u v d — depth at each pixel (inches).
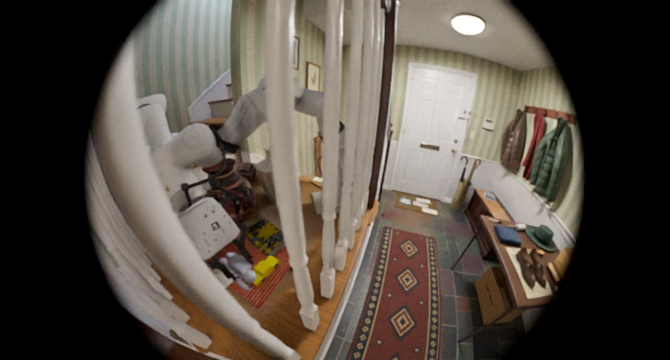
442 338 32.22
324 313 15.34
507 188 65.25
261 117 13.53
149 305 5.50
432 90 78.02
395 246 68.15
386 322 39.75
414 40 63.16
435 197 102.33
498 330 27.59
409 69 77.27
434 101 80.12
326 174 9.82
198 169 35.32
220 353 9.41
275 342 6.16
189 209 9.55
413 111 86.86
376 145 27.54
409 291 48.79
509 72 53.78
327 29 6.39
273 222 28.52
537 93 40.19
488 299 35.80
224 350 9.84
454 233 73.67
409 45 71.40
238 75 36.07
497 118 67.60
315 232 26.96
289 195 5.85
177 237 2.23
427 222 82.52
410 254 63.78
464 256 59.96
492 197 67.53
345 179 14.43
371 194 31.92
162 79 37.41
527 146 51.17
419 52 71.44
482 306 37.03
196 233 9.78
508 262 26.40
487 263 54.14
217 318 3.12
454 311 39.36
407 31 54.78
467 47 52.83
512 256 27.47
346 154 13.42
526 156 48.17
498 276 42.21
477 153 80.40
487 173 81.68
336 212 31.56
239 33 30.60
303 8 46.69
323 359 30.38
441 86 74.84
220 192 22.24
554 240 27.25
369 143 20.86
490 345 24.30
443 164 92.15
